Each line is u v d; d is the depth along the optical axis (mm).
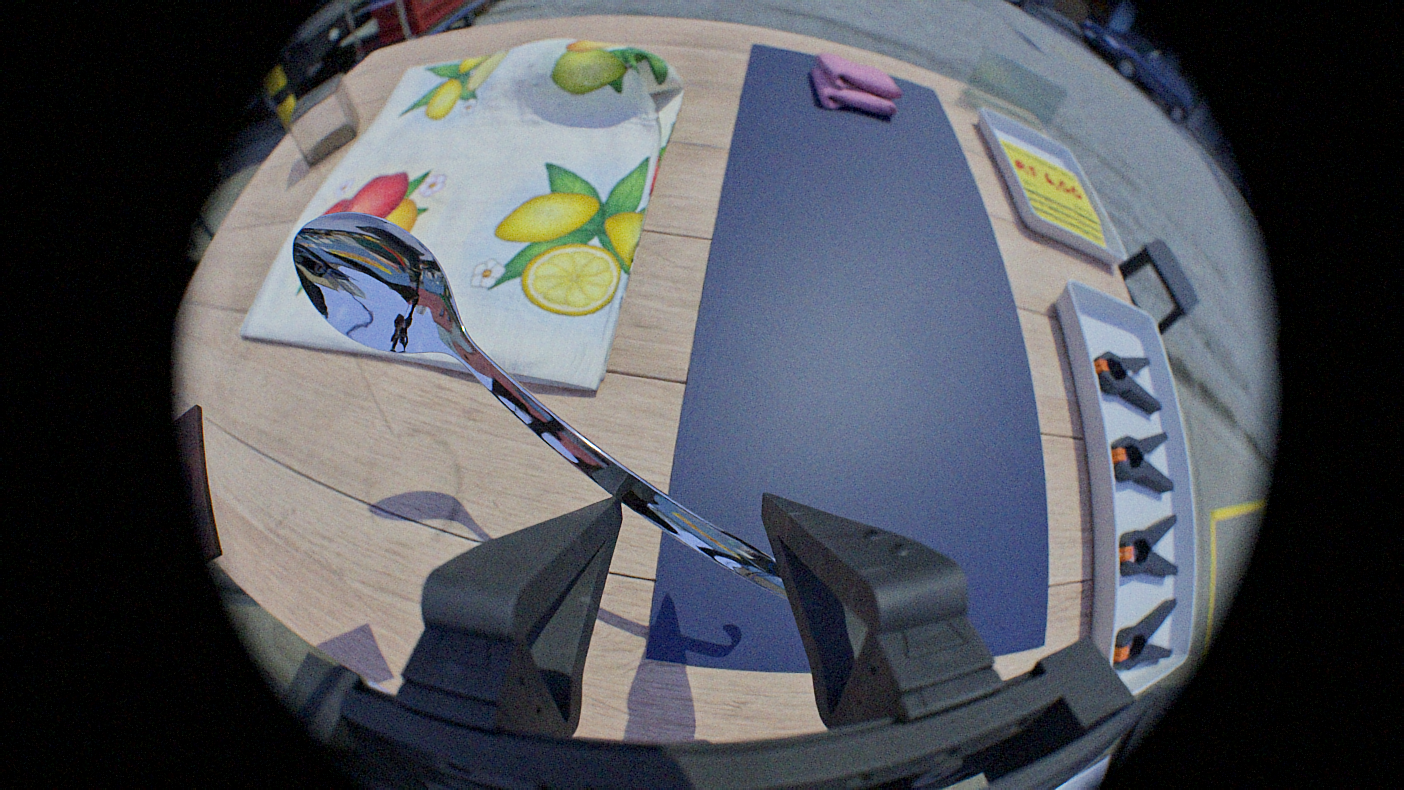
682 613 199
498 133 329
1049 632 207
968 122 447
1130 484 254
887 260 311
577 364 243
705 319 271
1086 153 2098
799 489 233
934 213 344
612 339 261
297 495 189
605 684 181
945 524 231
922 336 285
